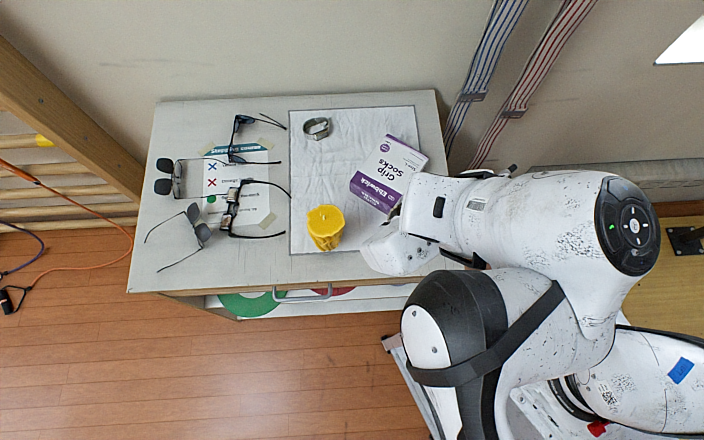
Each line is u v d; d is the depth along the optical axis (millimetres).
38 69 794
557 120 1126
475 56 798
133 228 1627
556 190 269
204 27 747
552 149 1291
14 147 919
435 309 263
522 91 873
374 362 1432
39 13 697
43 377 1413
